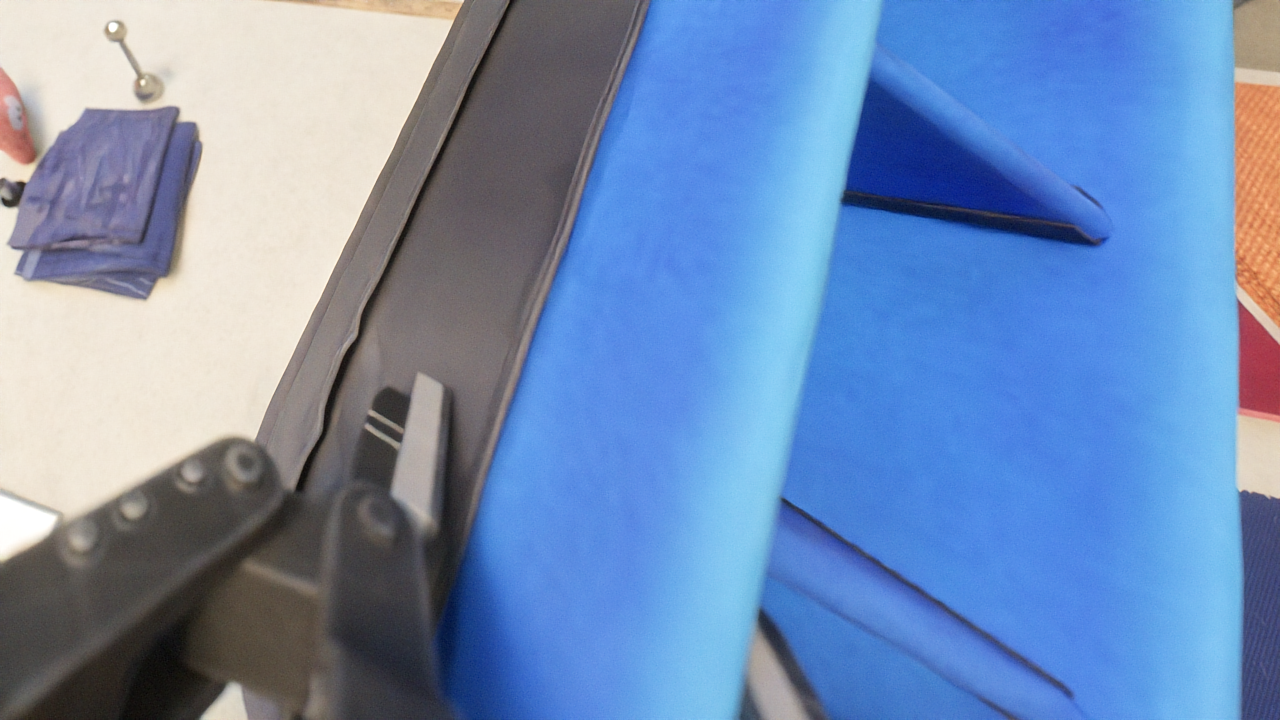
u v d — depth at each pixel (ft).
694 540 0.212
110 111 1.974
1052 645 0.281
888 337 0.396
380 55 2.015
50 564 0.167
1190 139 0.330
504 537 0.276
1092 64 0.381
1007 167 0.327
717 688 0.191
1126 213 0.335
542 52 0.456
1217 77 0.337
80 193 1.681
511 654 0.244
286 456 0.428
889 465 0.362
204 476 0.213
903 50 0.487
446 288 0.391
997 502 0.319
